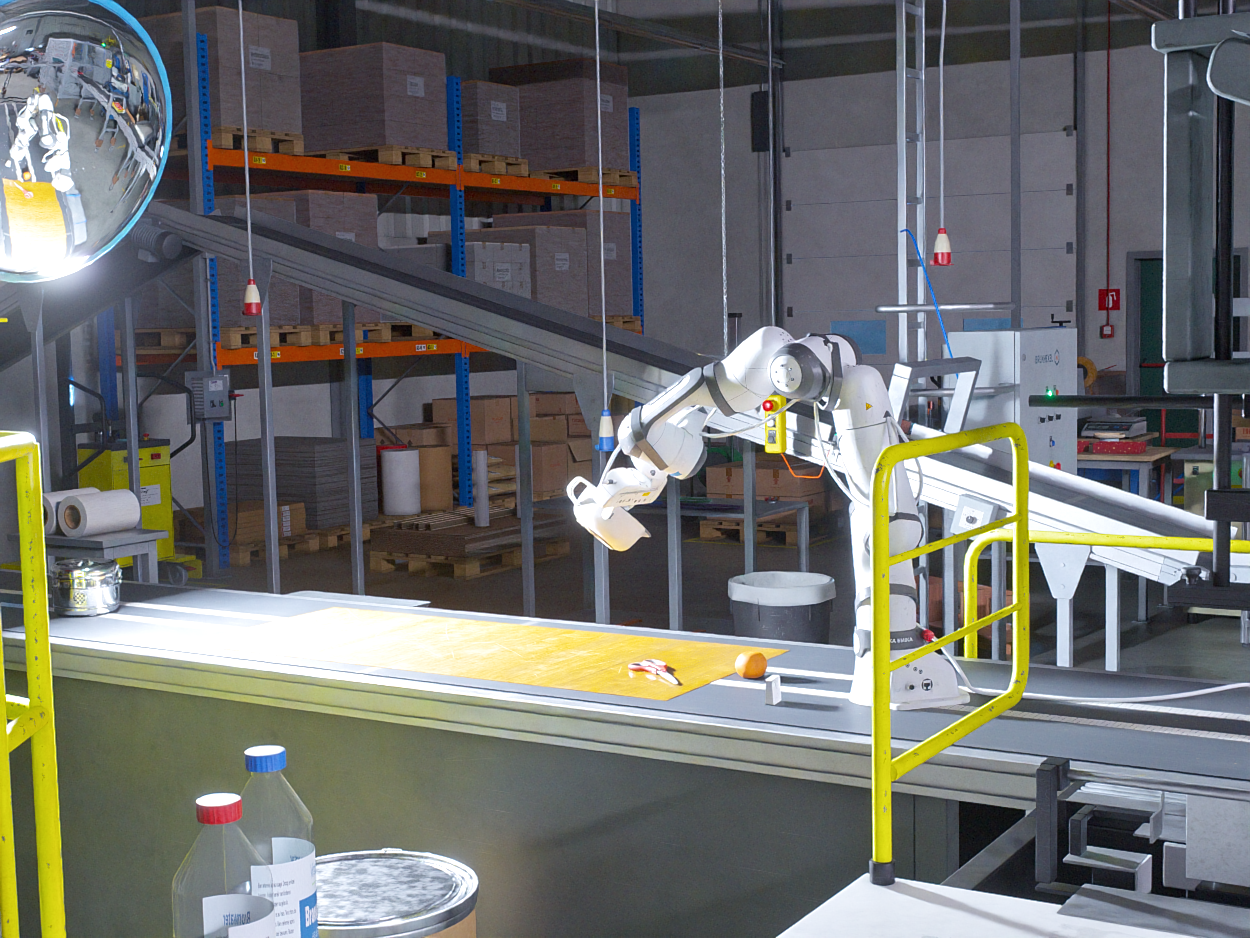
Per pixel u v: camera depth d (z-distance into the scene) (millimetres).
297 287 12136
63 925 3174
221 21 11437
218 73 11438
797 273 17403
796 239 17375
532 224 15732
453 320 6697
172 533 10799
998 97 16211
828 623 6931
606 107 15647
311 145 13415
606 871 3276
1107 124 15693
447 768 3461
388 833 3560
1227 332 2156
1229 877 2133
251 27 11677
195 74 10980
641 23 14126
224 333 11606
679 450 3437
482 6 16353
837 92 17074
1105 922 2074
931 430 6277
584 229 15279
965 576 3609
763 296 17711
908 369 5667
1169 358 2147
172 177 12544
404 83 13188
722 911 3146
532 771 3348
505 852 3401
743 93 17625
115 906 4033
